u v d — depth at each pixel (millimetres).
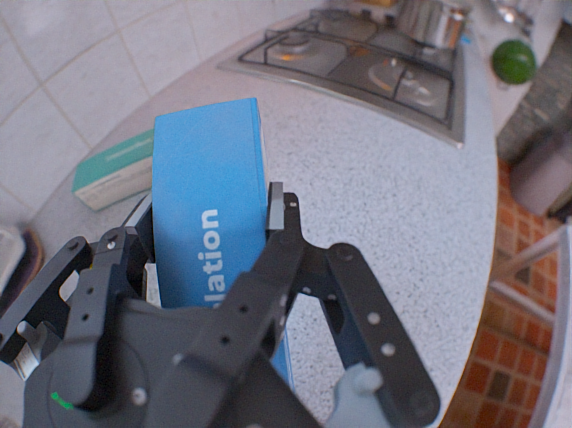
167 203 97
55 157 283
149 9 288
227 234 94
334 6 678
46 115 239
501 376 741
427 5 322
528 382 676
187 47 405
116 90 330
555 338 286
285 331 123
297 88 372
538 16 485
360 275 67
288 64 415
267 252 74
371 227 239
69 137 292
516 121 1135
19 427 115
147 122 360
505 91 919
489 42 786
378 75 376
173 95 396
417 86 357
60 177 305
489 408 673
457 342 172
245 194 96
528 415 576
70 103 267
